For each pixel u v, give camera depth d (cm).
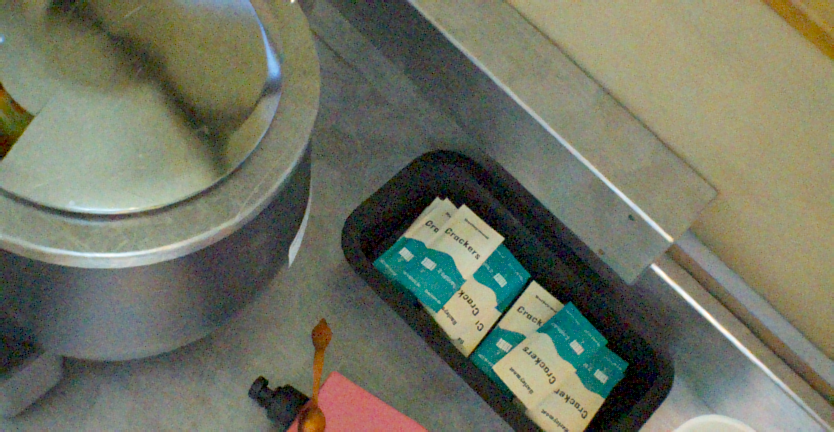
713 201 95.0
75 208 71.1
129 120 72.9
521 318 102.2
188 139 74.0
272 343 100.0
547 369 98.9
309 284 103.4
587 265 106.7
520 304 103.4
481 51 94.3
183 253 73.9
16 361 83.1
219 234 74.4
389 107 114.4
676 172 93.0
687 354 103.9
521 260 106.4
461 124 100.9
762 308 93.2
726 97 86.7
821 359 92.1
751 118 86.2
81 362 95.5
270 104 77.6
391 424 89.9
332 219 107.0
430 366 102.3
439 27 94.6
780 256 93.3
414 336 103.3
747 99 85.3
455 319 101.0
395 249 103.0
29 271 74.1
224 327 99.7
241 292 85.3
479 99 96.6
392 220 105.1
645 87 92.4
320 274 104.1
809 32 75.2
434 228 104.4
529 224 104.1
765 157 87.6
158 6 76.9
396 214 105.0
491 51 94.5
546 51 95.9
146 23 76.0
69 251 70.8
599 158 91.9
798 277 93.3
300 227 90.4
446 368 102.6
